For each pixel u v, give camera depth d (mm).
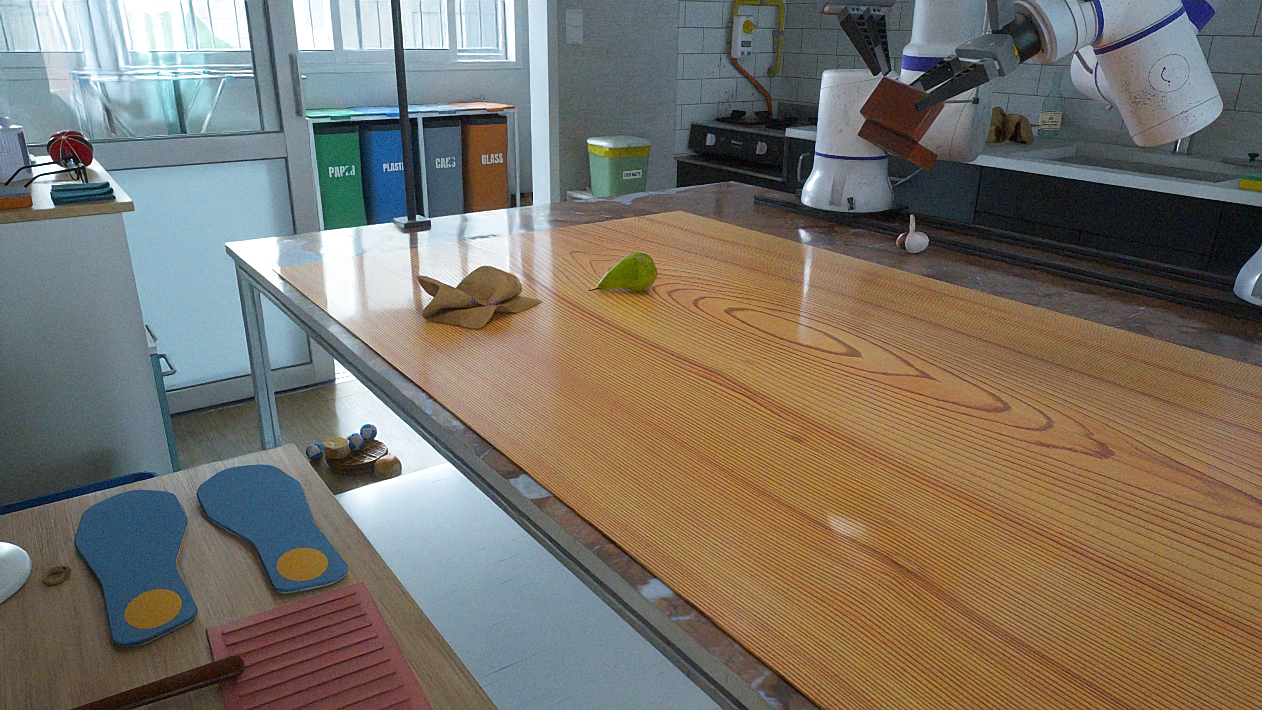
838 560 687
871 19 1120
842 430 907
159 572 717
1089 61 1162
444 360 1081
